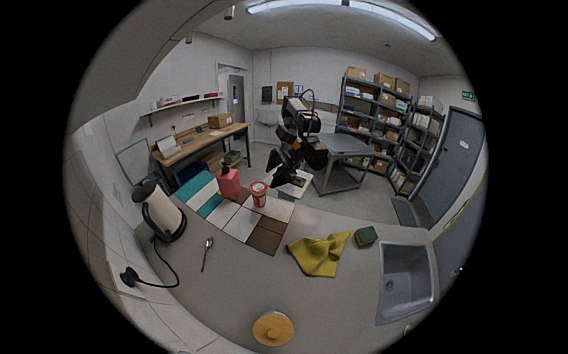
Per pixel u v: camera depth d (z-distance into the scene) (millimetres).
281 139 334
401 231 319
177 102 1077
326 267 280
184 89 1239
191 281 206
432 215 726
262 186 461
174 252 272
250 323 132
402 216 1199
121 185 443
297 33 1266
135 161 849
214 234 375
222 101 2261
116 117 464
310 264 286
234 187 503
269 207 507
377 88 1517
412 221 1050
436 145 803
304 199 1711
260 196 447
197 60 1175
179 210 410
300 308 175
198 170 1778
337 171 2350
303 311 166
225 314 144
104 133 311
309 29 1076
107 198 161
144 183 264
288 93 2537
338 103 2225
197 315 114
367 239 315
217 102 1936
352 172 2327
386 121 1744
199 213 445
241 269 280
